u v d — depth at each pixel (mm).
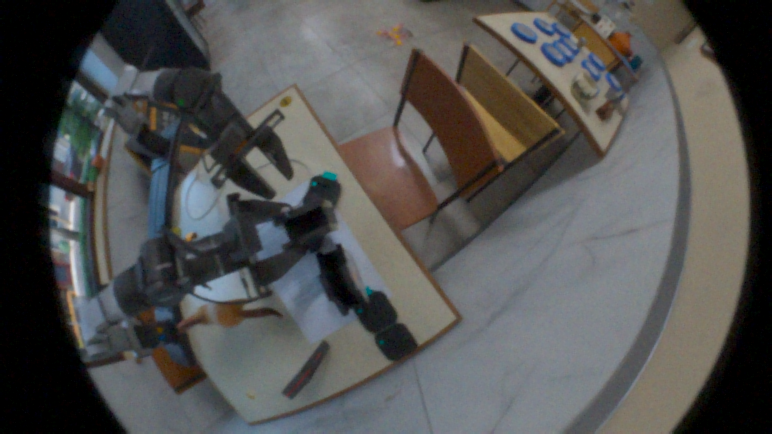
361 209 433
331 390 356
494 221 1112
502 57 1501
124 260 393
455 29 1539
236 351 353
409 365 374
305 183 436
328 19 1506
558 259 348
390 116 1306
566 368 141
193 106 180
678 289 68
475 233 1154
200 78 167
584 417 69
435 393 247
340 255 344
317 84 1335
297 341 374
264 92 1313
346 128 1276
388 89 1347
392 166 768
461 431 150
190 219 403
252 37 1458
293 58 1386
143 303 106
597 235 292
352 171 447
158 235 346
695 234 71
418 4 1610
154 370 269
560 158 1169
